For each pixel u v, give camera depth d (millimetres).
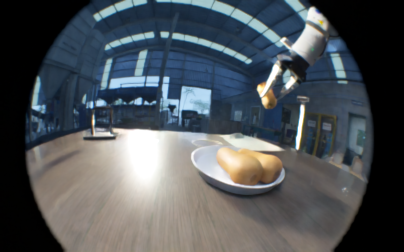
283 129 2442
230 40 6661
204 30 5964
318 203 80
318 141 2070
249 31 4716
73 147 197
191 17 4463
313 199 97
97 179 124
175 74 10161
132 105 8238
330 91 1370
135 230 70
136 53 8367
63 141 204
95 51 3119
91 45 2361
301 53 109
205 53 9908
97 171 144
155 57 9124
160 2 2519
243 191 144
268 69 8840
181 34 6804
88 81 3881
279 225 78
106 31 3137
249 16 3158
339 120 1195
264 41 5127
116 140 369
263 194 148
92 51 2824
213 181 166
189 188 164
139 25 4542
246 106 7162
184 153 328
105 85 8382
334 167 193
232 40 6430
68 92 2182
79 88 3296
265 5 1573
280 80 7408
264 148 478
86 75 3356
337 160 318
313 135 2359
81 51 1922
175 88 10416
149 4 2458
